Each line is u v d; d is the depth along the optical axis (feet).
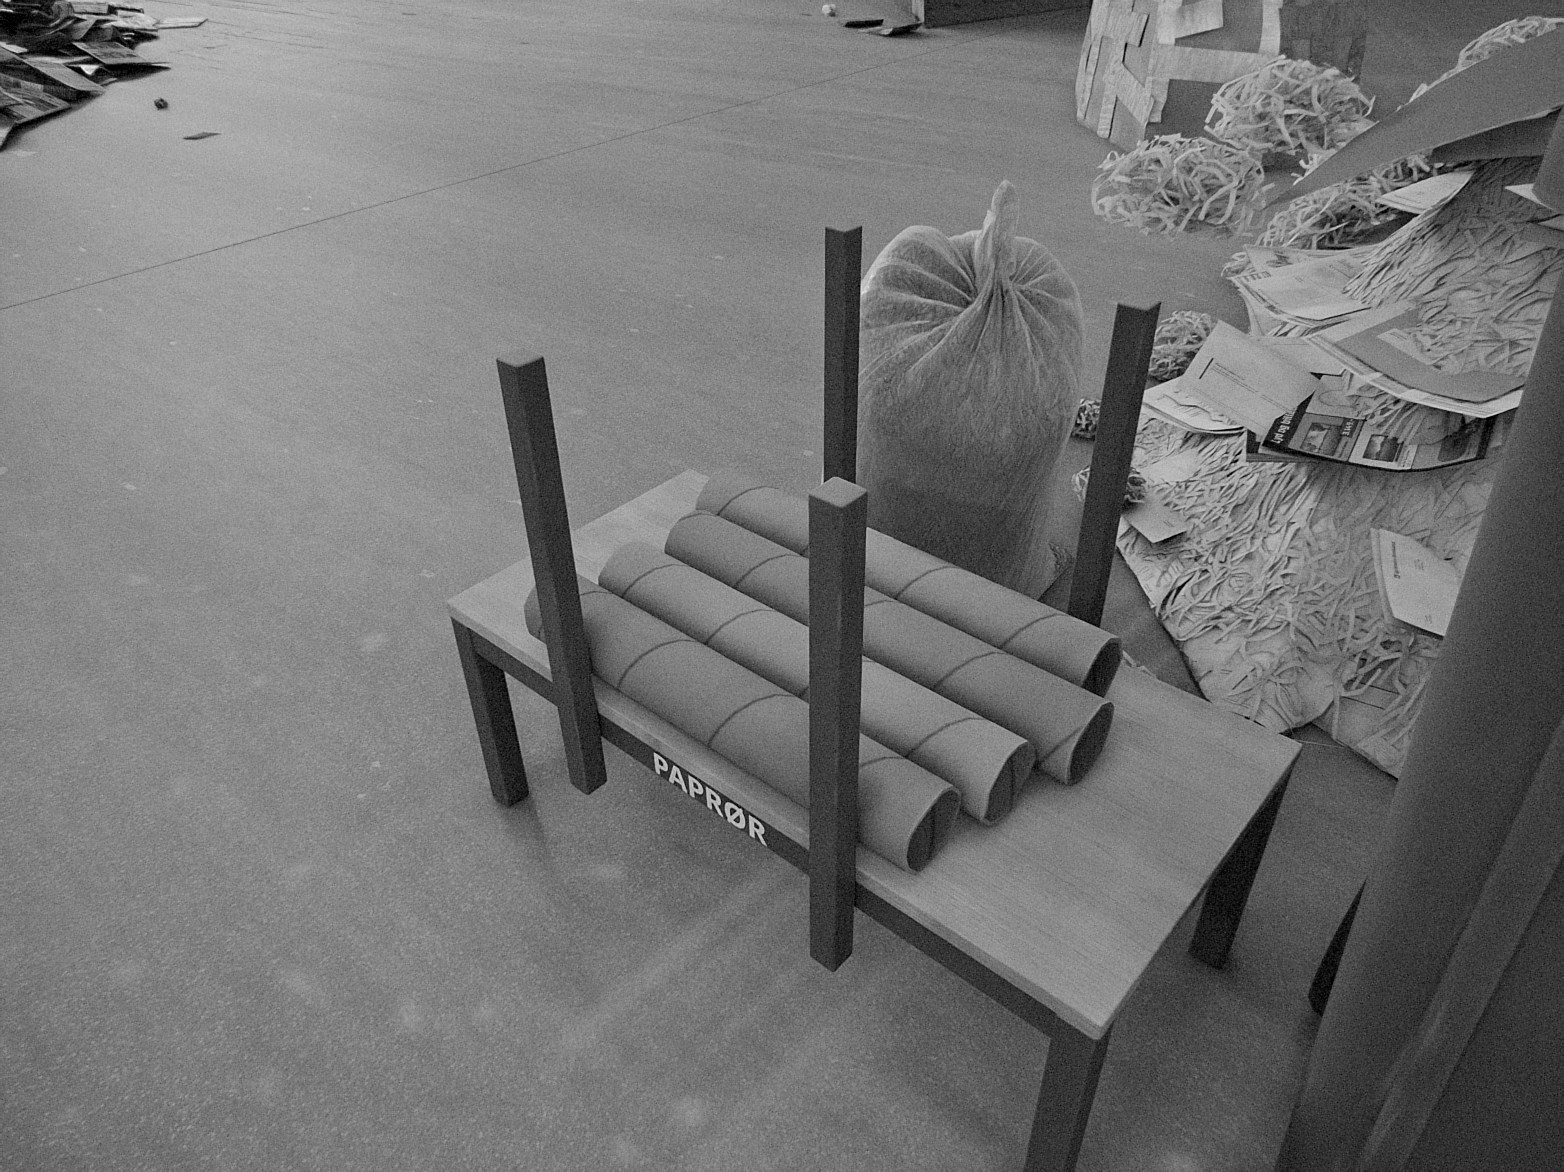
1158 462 6.573
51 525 6.744
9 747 5.183
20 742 5.209
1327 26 11.918
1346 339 5.187
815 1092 3.763
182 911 4.411
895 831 3.046
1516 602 1.721
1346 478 5.193
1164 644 5.660
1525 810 1.843
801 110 14.825
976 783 3.184
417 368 8.472
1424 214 6.509
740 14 20.904
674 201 11.720
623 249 10.547
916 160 12.820
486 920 4.353
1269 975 4.100
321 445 7.508
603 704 3.790
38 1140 3.671
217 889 4.496
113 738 5.221
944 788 3.086
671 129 14.128
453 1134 3.666
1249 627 5.339
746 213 11.359
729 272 10.012
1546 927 1.935
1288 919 4.298
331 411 7.913
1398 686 4.888
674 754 3.616
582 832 4.709
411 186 12.305
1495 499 1.730
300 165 13.056
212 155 13.472
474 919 4.358
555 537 3.369
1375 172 7.742
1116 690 3.798
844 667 2.695
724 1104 3.734
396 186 12.314
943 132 13.802
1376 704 5.001
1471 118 5.071
